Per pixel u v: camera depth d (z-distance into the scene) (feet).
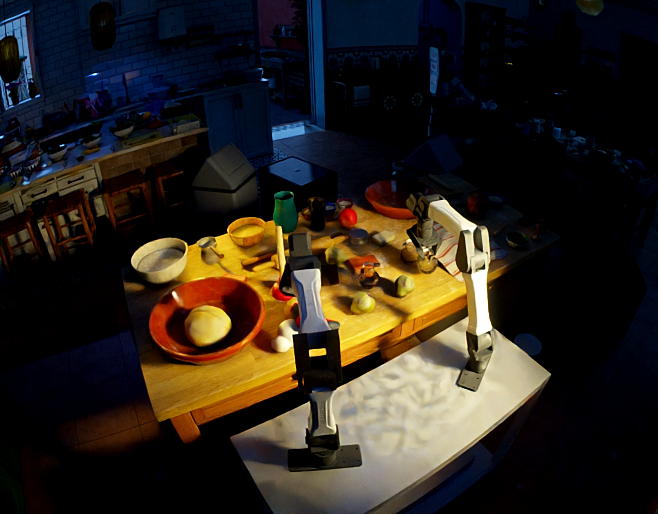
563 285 8.174
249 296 4.681
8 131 11.430
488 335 4.010
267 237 6.105
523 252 5.611
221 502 5.139
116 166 10.103
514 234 5.850
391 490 3.162
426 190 6.788
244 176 9.527
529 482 5.270
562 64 20.628
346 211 6.089
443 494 4.906
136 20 12.027
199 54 14.485
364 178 14.369
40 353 7.704
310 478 3.299
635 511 3.244
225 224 9.798
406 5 17.437
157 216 11.482
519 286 9.289
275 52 23.525
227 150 9.474
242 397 4.278
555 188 10.483
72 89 12.760
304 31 19.700
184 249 5.451
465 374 4.148
